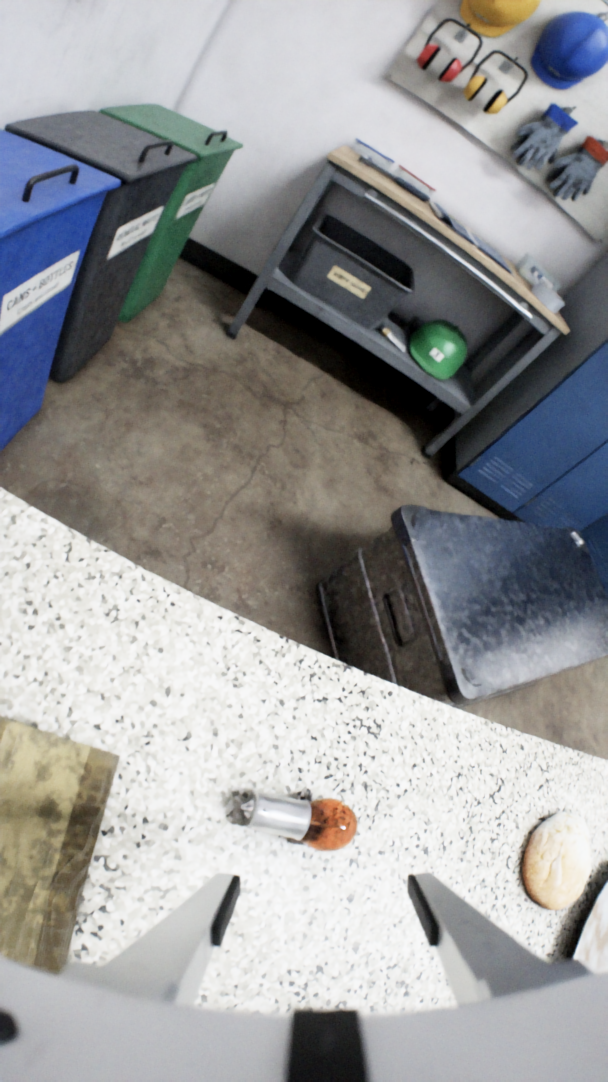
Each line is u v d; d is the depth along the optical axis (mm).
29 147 634
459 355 1584
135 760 155
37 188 569
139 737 160
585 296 1406
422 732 222
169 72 1119
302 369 1727
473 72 1033
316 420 1591
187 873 137
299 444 1479
